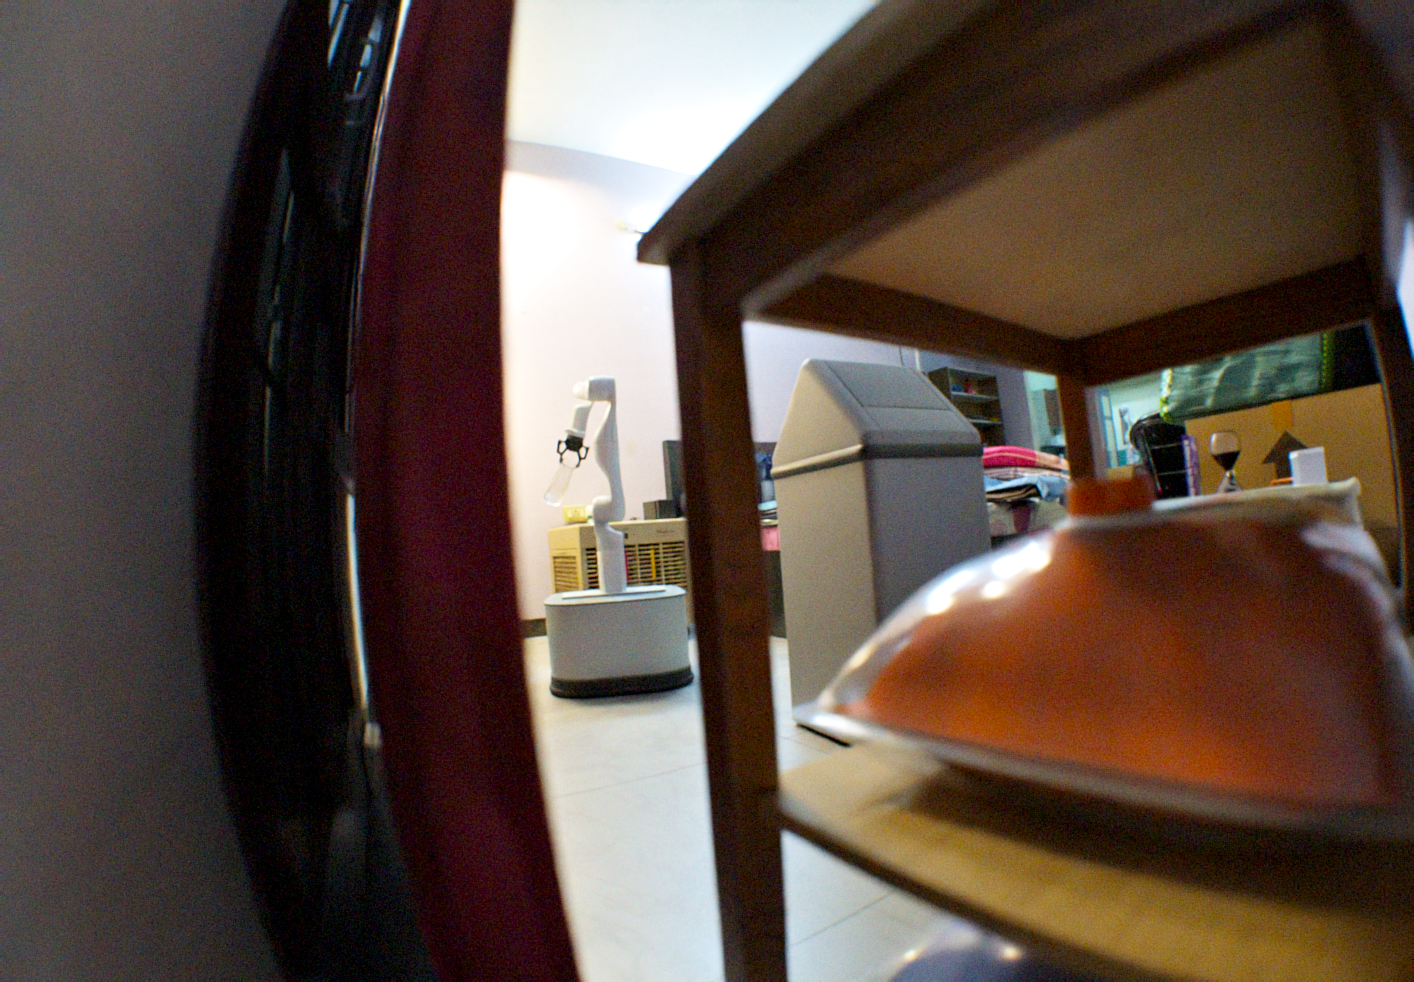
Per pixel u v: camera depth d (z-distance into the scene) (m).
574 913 0.639
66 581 0.115
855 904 0.617
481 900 0.183
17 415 0.091
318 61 0.424
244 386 0.339
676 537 2.775
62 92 0.082
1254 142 0.205
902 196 0.208
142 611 0.170
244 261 0.310
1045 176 0.273
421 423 0.201
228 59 0.206
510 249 3.203
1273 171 0.225
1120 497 0.238
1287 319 0.375
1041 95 0.150
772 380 3.987
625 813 0.949
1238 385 1.071
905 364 4.689
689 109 3.179
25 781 0.074
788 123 0.238
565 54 2.606
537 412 3.183
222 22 0.181
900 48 0.188
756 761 0.320
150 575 0.182
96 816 0.103
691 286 0.341
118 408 0.156
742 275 0.307
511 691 0.190
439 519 0.198
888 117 0.209
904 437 1.149
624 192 3.611
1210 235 0.317
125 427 0.162
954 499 1.187
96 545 0.137
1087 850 0.196
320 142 0.539
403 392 0.203
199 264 0.233
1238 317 0.420
